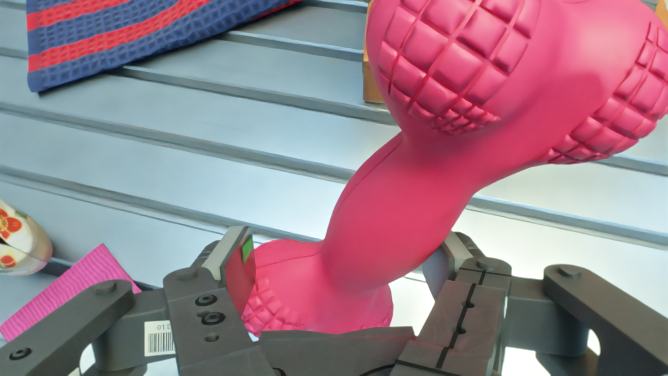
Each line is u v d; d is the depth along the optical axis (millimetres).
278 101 296
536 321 100
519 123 89
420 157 103
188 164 266
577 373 95
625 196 243
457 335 70
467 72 72
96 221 251
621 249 229
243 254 136
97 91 296
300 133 272
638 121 81
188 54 307
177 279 106
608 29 79
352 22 314
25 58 330
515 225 238
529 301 100
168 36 299
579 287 94
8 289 235
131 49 299
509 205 247
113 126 287
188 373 60
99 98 293
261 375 59
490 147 95
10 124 287
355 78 290
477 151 96
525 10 69
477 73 72
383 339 80
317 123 275
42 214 255
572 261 228
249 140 272
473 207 257
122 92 294
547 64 76
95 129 296
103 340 99
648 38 78
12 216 193
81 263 237
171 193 257
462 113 79
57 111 290
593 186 247
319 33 311
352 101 282
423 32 72
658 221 235
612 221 237
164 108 286
